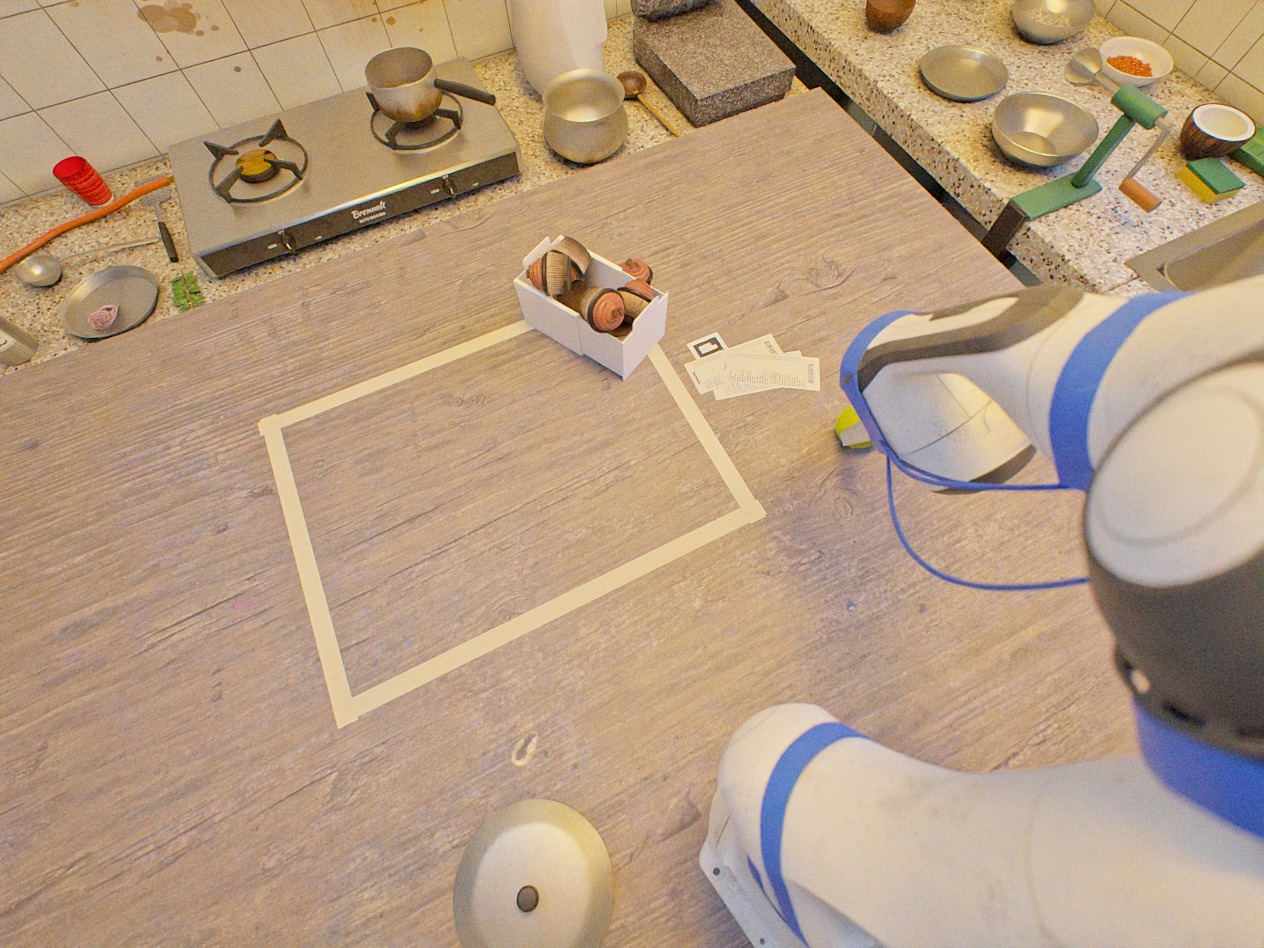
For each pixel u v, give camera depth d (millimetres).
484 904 634
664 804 691
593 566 814
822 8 1356
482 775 708
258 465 894
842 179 1122
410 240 1083
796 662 754
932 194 1685
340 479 880
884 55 1276
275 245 1176
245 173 1185
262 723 739
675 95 1376
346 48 1350
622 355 876
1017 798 240
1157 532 161
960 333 387
